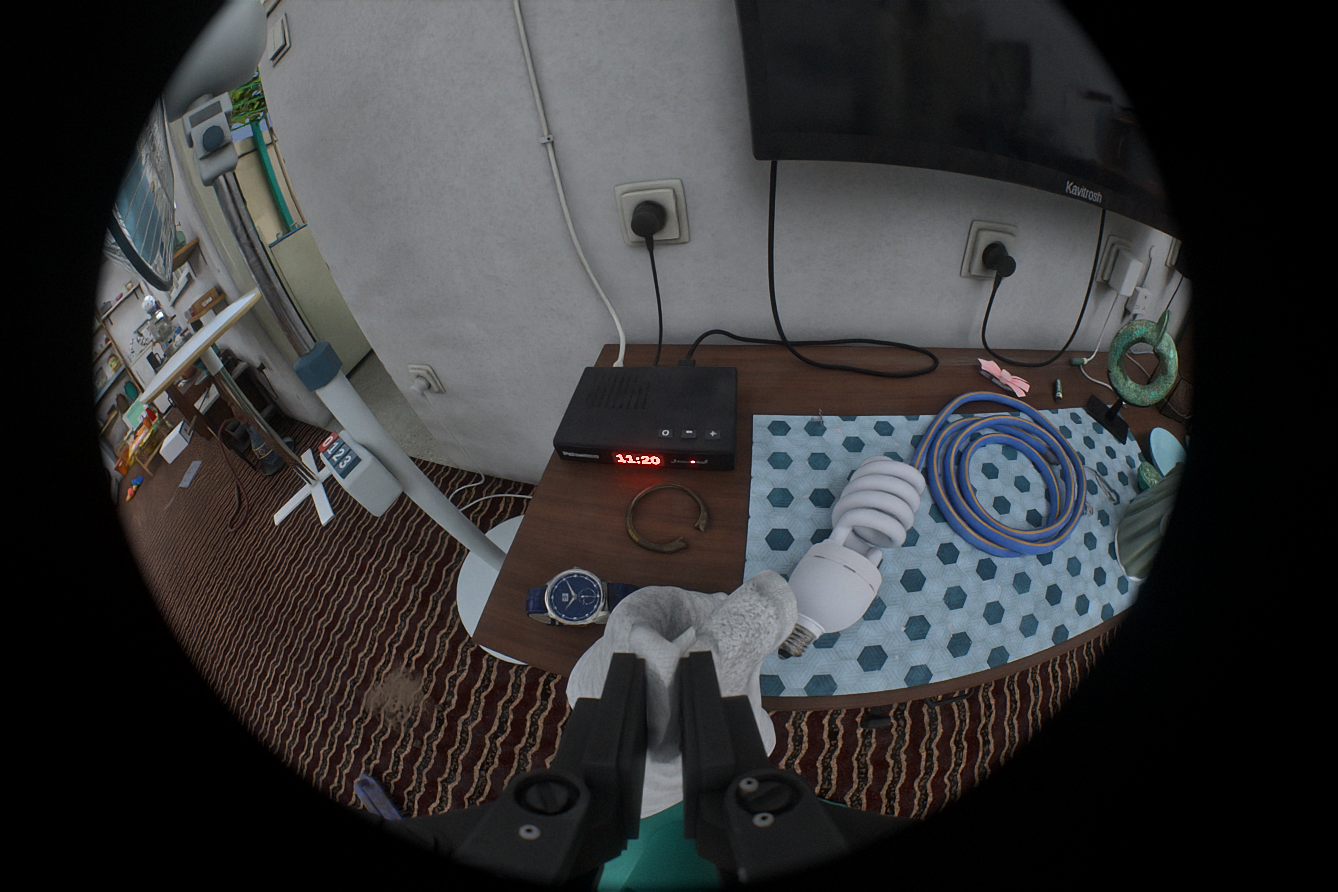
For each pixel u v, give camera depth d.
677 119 0.350
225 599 0.567
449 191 0.457
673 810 0.299
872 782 0.259
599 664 0.124
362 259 0.576
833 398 0.388
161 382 0.395
